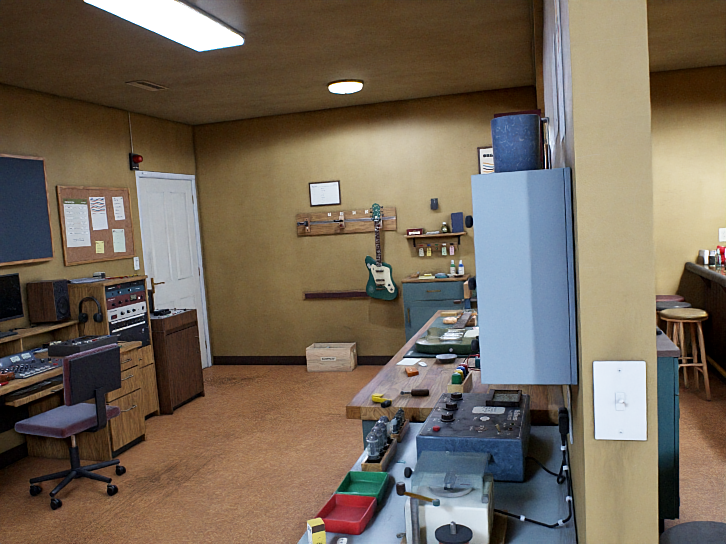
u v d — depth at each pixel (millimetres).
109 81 4521
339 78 4975
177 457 4221
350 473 1584
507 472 1505
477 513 1182
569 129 989
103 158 5344
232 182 6697
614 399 891
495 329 1028
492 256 1017
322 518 1342
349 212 6356
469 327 3314
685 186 5506
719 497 3127
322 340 6611
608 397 893
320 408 5120
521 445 1489
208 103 5615
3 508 3562
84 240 5064
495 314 1026
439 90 5744
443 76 5153
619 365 884
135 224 5742
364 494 1451
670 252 5598
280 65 4428
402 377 2425
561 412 1402
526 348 1018
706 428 4074
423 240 6202
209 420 4990
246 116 6441
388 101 6139
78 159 5048
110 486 3672
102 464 3892
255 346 6833
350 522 1318
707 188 5459
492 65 4862
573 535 1255
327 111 6326
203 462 4102
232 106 5841
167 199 6284
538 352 1013
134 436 4439
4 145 4334
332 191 6397
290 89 5266
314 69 4618
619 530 913
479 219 1016
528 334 1015
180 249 6485
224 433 4654
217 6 3134
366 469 1611
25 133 4520
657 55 4836
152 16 3029
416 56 4431
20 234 4384
